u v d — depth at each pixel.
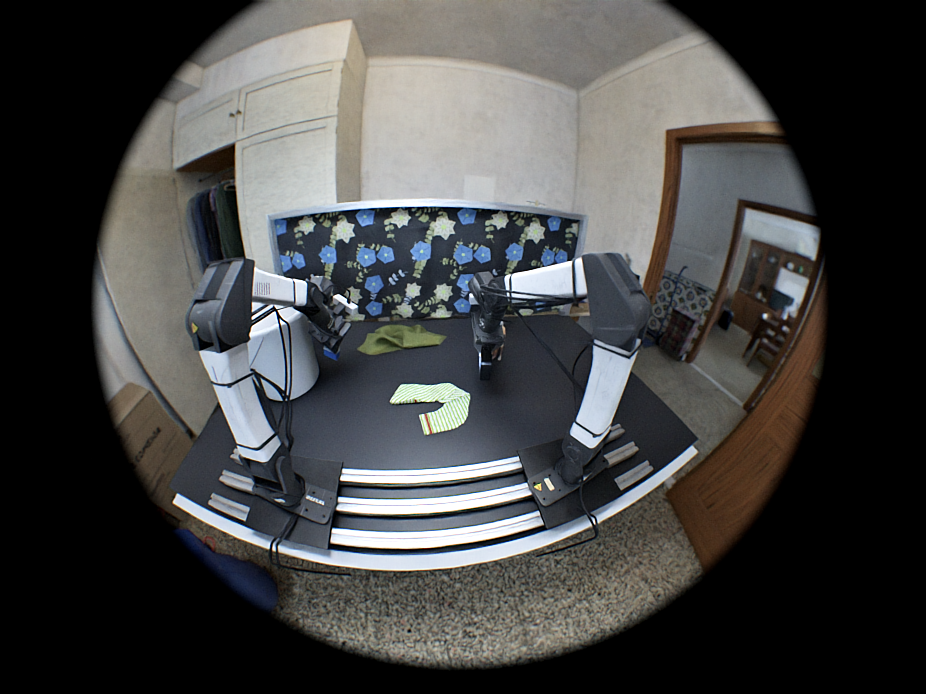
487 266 1.012
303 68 0.633
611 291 0.224
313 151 0.904
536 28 0.663
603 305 0.237
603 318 0.239
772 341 1.146
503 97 1.330
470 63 1.135
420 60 1.078
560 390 0.646
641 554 0.437
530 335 0.965
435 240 0.947
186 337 0.868
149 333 0.523
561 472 0.345
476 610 0.363
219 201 0.863
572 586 0.407
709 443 0.878
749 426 0.366
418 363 0.764
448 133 1.424
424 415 0.548
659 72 0.566
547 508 0.292
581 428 0.300
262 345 0.418
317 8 0.369
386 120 1.295
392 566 0.205
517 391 0.650
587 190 1.605
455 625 0.295
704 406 1.222
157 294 0.610
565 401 0.600
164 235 0.639
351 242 0.872
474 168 1.581
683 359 1.900
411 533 0.254
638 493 0.295
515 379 0.701
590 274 0.246
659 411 0.502
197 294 0.174
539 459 0.399
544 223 0.970
